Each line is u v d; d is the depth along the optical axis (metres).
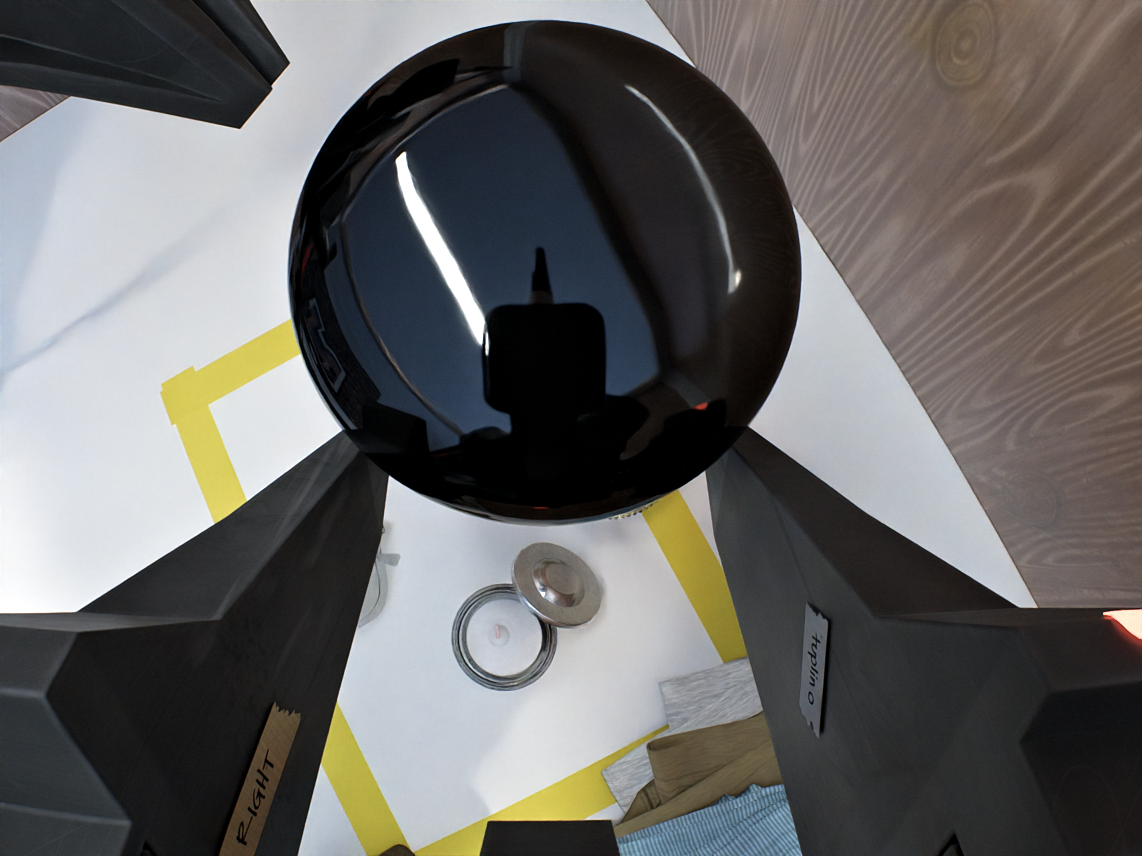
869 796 0.076
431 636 0.408
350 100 0.483
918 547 0.085
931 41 0.269
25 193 0.487
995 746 0.054
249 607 0.079
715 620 0.402
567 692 0.399
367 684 0.405
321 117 0.482
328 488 0.098
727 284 0.084
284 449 0.435
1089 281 0.254
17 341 0.462
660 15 0.481
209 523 0.428
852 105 0.341
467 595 0.412
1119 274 0.238
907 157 0.323
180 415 0.443
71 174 0.487
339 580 0.104
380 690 0.404
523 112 0.083
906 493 0.410
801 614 0.091
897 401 0.421
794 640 0.093
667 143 0.084
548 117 0.083
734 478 0.110
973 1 0.237
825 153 0.386
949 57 0.264
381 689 0.404
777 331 0.087
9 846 0.053
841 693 0.082
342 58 0.491
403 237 0.083
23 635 0.051
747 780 0.368
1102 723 0.051
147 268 0.466
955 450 0.408
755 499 0.103
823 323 0.433
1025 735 0.051
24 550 0.431
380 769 0.395
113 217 0.476
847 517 0.092
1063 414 0.304
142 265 0.467
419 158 0.083
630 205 0.083
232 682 0.075
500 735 0.396
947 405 0.394
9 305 0.468
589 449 0.084
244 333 0.452
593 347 0.083
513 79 0.084
